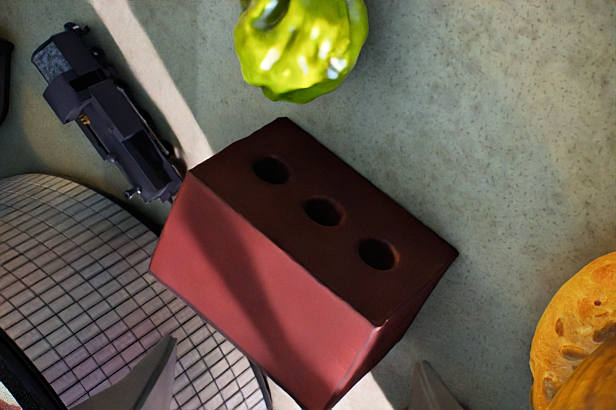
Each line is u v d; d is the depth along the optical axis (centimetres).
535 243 29.2
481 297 31.3
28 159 43.6
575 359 27.0
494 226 29.9
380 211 31.0
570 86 26.4
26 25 39.6
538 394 28.1
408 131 30.3
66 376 33.3
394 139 30.8
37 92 41.1
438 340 33.2
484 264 30.7
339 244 29.3
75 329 34.4
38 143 42.6
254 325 30.5
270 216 29.2
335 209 30.8
